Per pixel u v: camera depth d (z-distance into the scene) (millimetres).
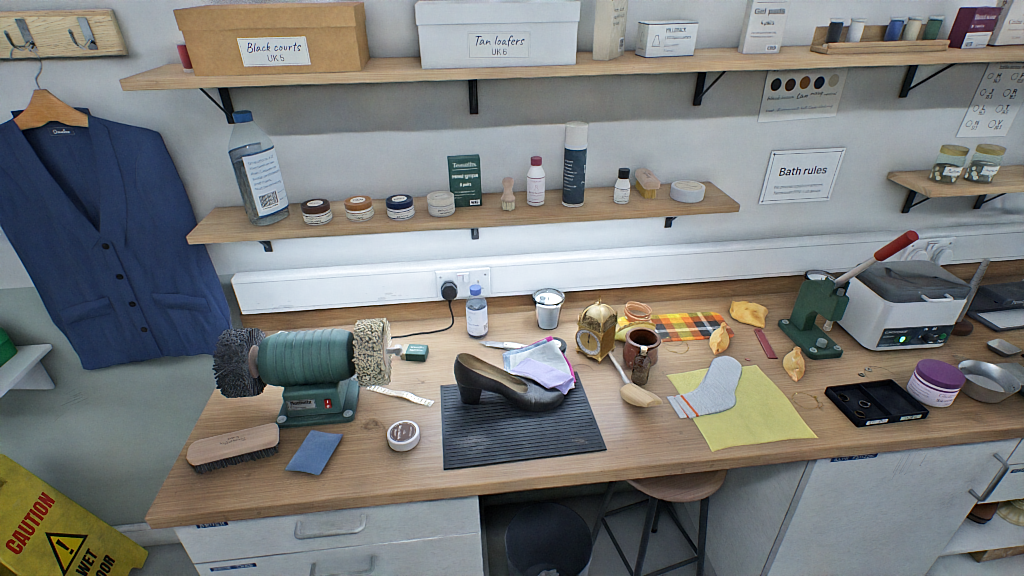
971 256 1576
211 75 961
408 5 1105
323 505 994
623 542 1855
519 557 1709
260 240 1171
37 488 1537
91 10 1033
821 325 1448
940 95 1345
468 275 1400
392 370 1306
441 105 1218
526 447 1082
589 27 1167
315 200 1194
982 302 1467
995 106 1376
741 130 1333
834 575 1400
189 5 1061
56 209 1174
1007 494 1290
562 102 1245
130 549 1773
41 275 1249
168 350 1404
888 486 1213
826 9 1205
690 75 1247
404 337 1424
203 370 1524
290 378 1095
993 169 1327
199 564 1076
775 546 1313
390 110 1210
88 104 1133
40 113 1081
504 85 1211
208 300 1335
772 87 1282
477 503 1076
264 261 1369
